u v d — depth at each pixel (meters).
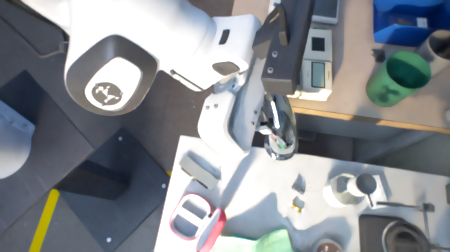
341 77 0.689
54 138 0.690
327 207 0.569
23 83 0.746
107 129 1.461
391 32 0.671
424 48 0.609
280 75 0.243
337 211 0.566
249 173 0.598
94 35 0.275
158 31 0.281
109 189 1.195
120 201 1.323
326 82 0.621
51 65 1.606
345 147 1.160
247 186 0.589
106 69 0.281
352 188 0.463
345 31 0.733
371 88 0.641
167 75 1.555
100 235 1.275
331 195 0.522
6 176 0.660
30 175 0.661
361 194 0.460
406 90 0.563
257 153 0.612
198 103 1.491
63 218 1.318
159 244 0.557
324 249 0.521
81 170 0.923
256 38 0.292
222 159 0.611
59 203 1.342
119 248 1.266
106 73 0.284
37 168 0.666
